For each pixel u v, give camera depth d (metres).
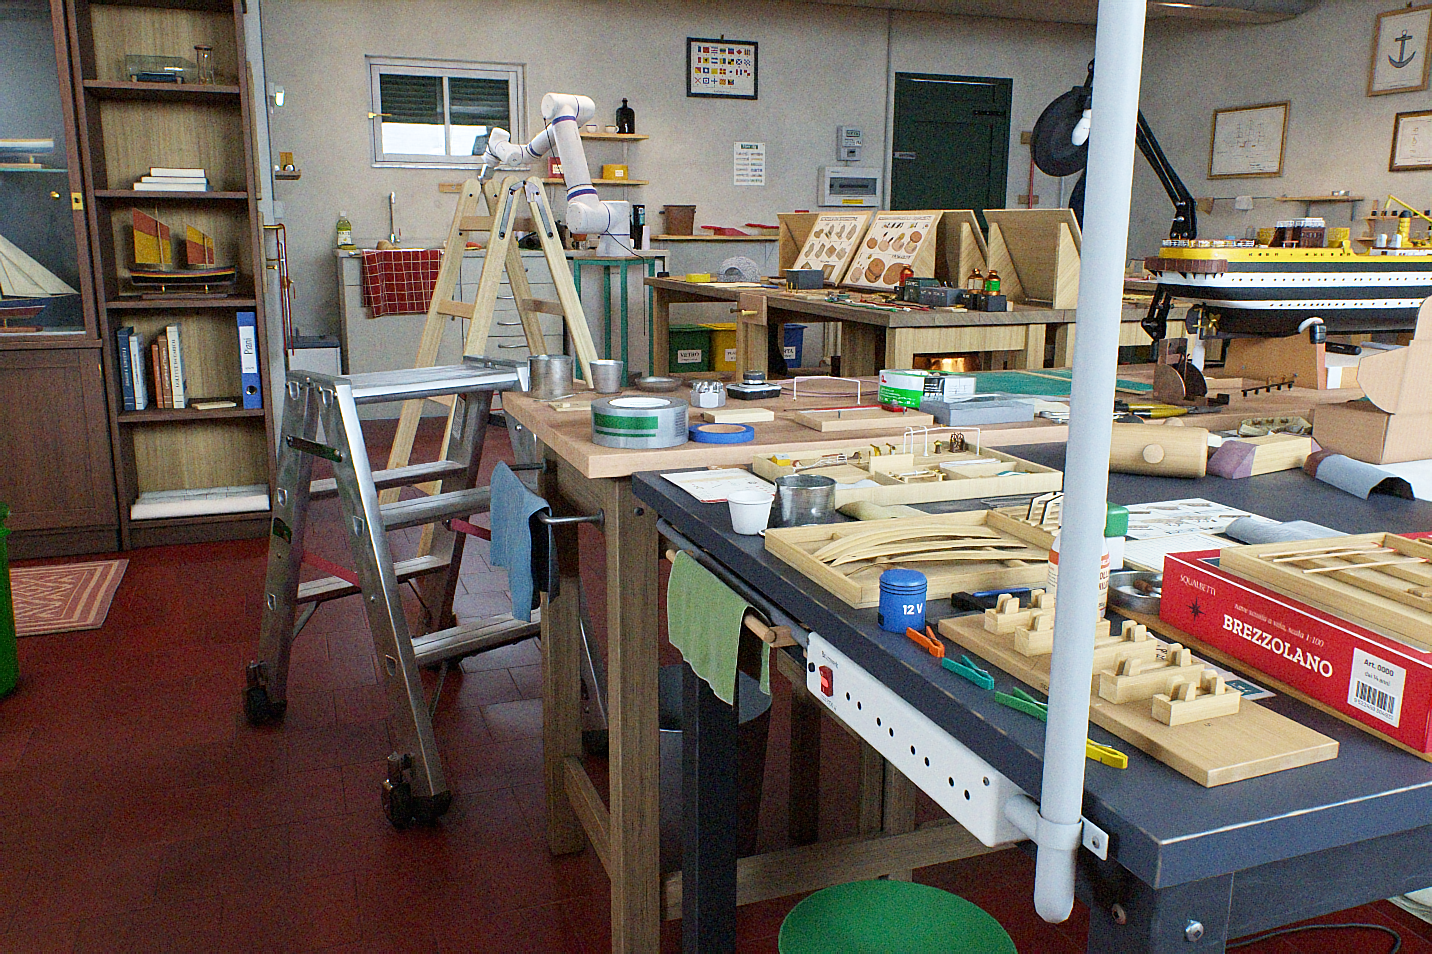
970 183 7.831
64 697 2.591
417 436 5.770
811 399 1.823
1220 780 0.613
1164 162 2.318
